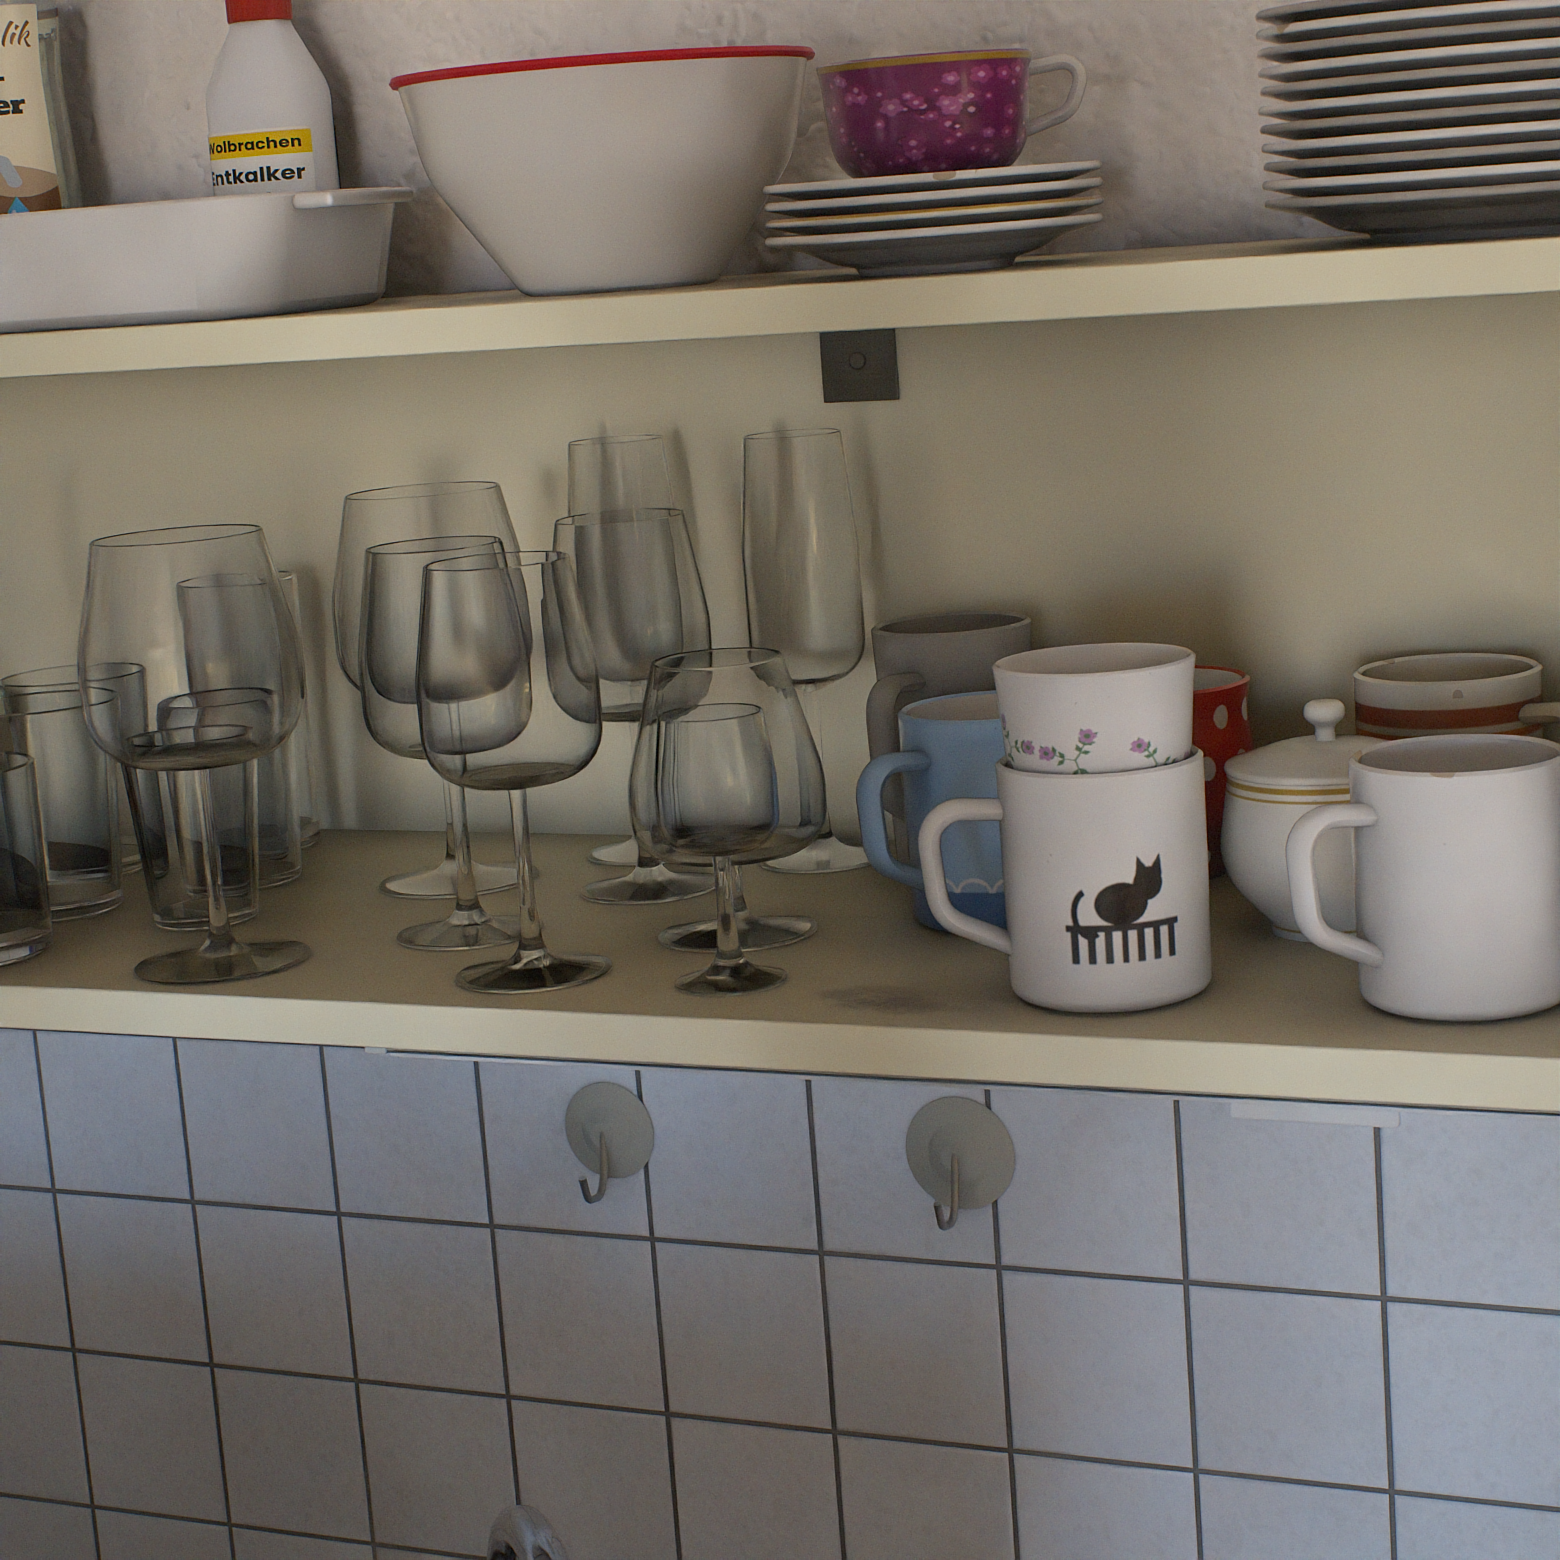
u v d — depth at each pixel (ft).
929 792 4.435
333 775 5.608
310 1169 5.803
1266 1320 5.058
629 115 4.383
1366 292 3.895
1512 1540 4.957
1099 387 4.864
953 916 4.049
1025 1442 5.288
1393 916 3.831
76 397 5.679
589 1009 4.212
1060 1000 3.992
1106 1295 5.169
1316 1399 5.049
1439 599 4.707
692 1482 5.586
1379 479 4.709
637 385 5.198
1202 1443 5.150
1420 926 3.807
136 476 5.658
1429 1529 5.012
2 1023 4.625
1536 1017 3.829
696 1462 5.574
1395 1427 5.001
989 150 4.257
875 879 4.880
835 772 5.188
